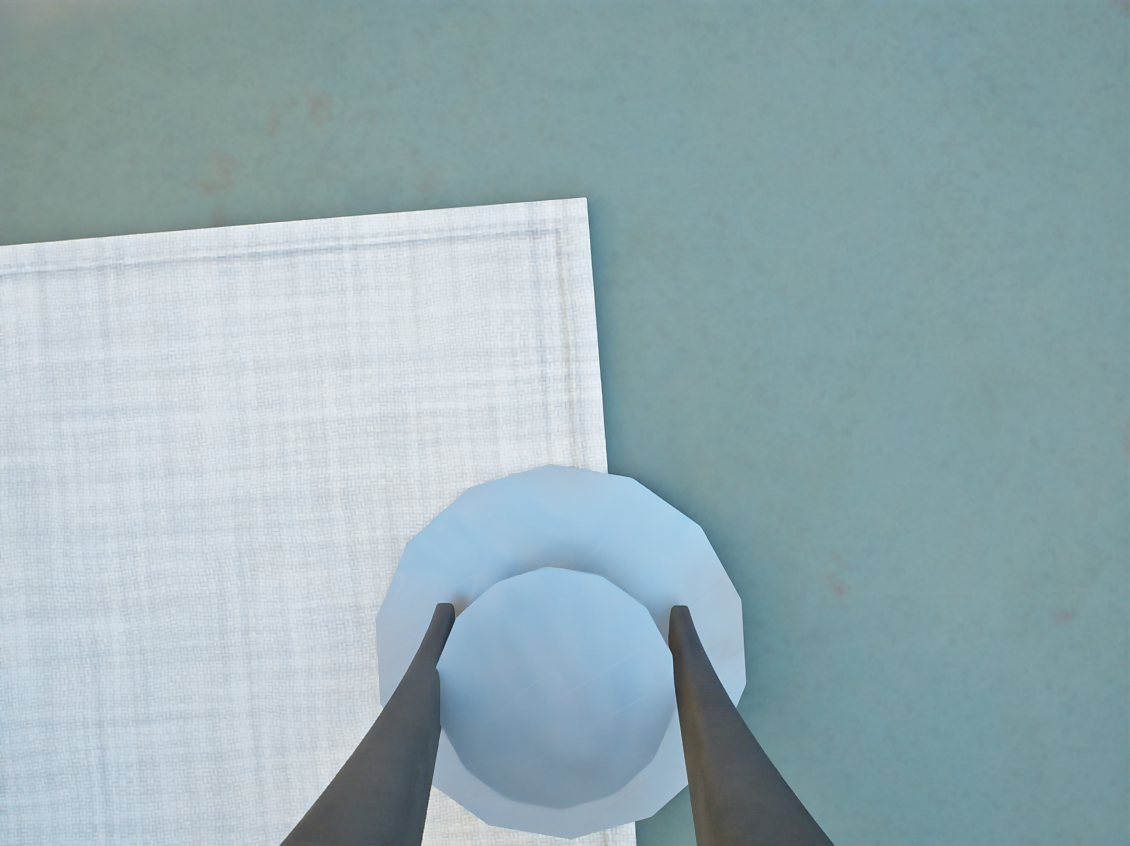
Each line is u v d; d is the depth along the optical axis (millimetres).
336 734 197
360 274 198
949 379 200
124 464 198
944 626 199
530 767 165
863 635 199
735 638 194
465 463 198
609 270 201
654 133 201
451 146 202
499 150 202
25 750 198
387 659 195
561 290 198
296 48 202
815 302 201
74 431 198
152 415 198
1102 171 200
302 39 202
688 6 202
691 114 201
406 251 198
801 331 201
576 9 202
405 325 198
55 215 202
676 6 202
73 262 199
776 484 200
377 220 199
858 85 201
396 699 156
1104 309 200
